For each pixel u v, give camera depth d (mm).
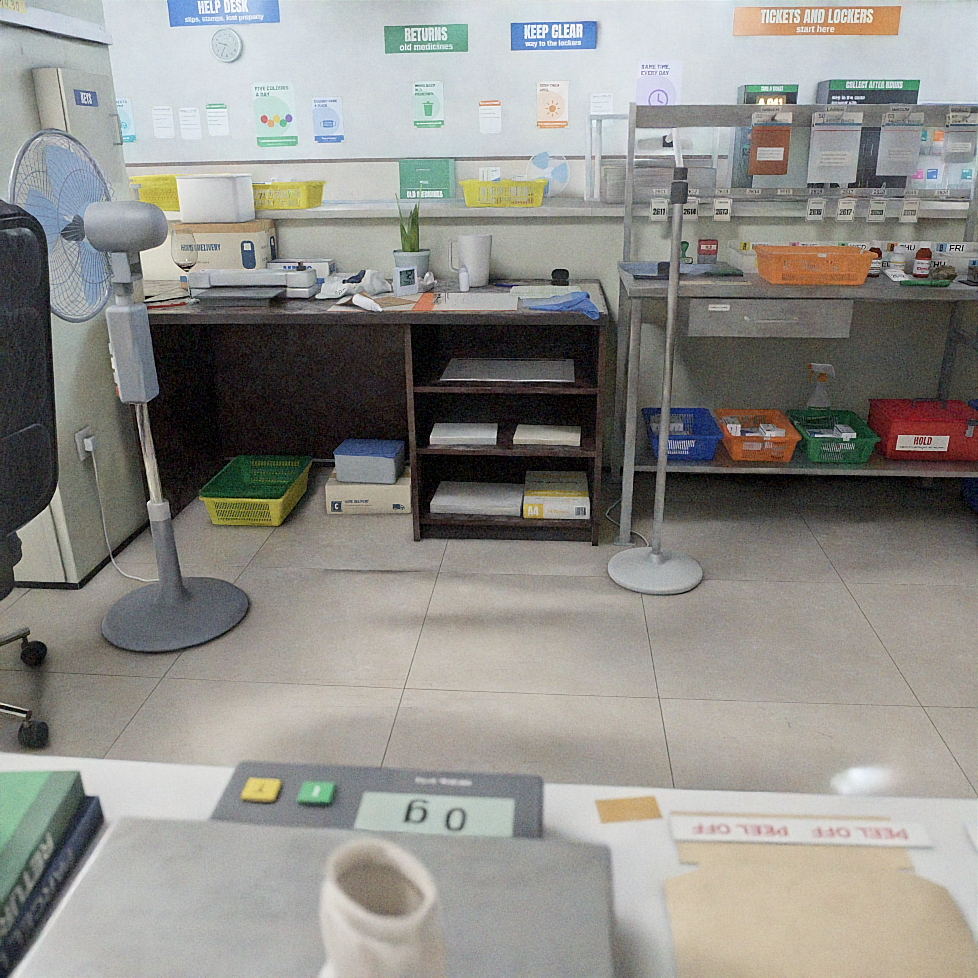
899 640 2187
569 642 2203
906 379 3129
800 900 510
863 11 7565
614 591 2454
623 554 2616
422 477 2807
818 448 2657
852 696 1967
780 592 2434
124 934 431
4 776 578
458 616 2333
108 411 2643
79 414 2480
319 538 2812
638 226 3010
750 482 3237
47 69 2194
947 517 2909
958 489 3146
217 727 1889
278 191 3089
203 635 2207
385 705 1961
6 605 2409
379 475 3039
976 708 1914
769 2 7606
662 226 3003
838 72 7768
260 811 552
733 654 2140
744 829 582
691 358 3167
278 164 8483
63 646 2205
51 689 2026
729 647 2170
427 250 2997
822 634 2221
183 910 446
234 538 2819
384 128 8279
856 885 519
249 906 448
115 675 2082
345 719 1913
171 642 2173
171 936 430
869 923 493
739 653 2144
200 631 2211
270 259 3048
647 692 1995
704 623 2282
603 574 2553
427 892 335
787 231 2974
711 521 2904
